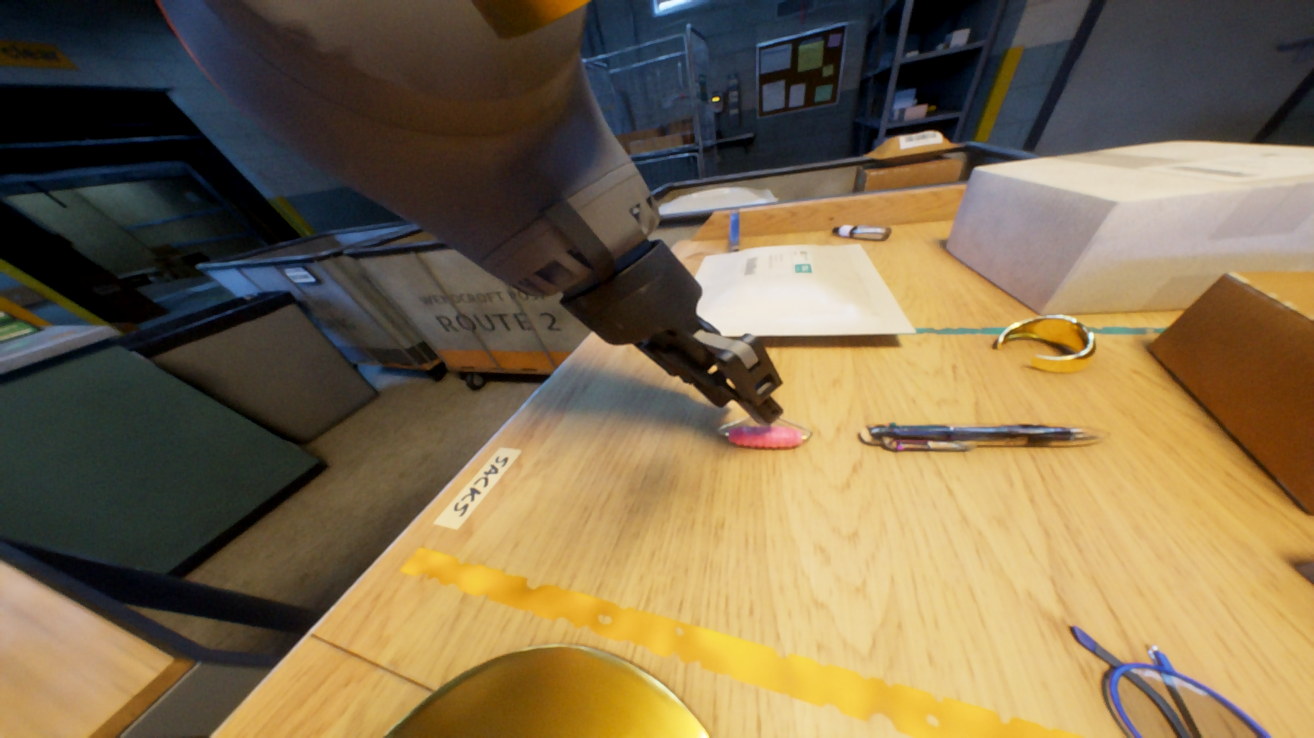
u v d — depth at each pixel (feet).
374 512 4.247
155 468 3.532
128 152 18.249
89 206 25.192
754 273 1.536
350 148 0.418
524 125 0.428
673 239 3.213
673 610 0.672
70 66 8.152
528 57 0.353
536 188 0.477
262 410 5.080
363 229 6.919
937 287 1.559
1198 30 5.638
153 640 0.739
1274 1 5.288
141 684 0.645
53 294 8.154
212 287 20.187
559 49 0.368
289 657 0.711
